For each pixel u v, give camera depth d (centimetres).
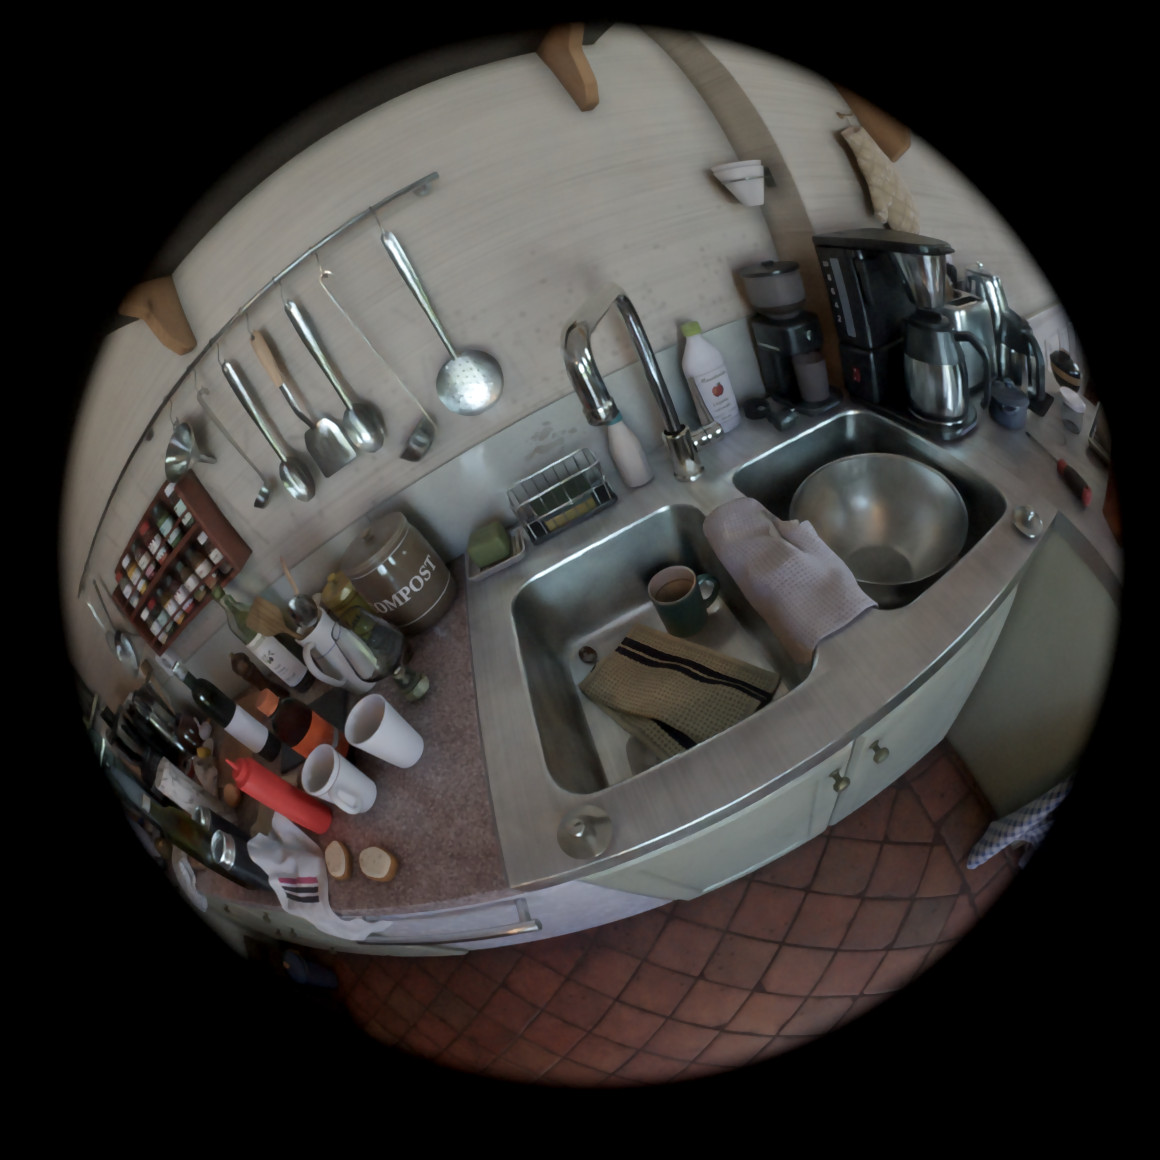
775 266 60.8
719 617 73.9
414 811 47.1
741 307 74.2
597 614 80.3
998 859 47.2
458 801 46.3
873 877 71.8
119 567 58.5
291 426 64.1
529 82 38.5
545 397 75.7
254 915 52.9
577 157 51.5
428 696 61.8
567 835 37.9
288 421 63.5
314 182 40.0
